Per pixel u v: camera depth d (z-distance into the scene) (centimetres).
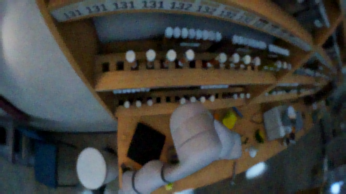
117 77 33.0
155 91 56.6
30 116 80.8
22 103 57.2
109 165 107.6
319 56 28.2
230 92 63.8
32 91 49.8
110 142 157.5
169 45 31.4
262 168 177.1
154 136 80.1
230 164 84.1
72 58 20.5
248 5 16.4
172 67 36.0
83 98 69.3
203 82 37.6
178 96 59.7
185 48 34.3
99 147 152.5
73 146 137.9
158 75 35.1
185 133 23.1
